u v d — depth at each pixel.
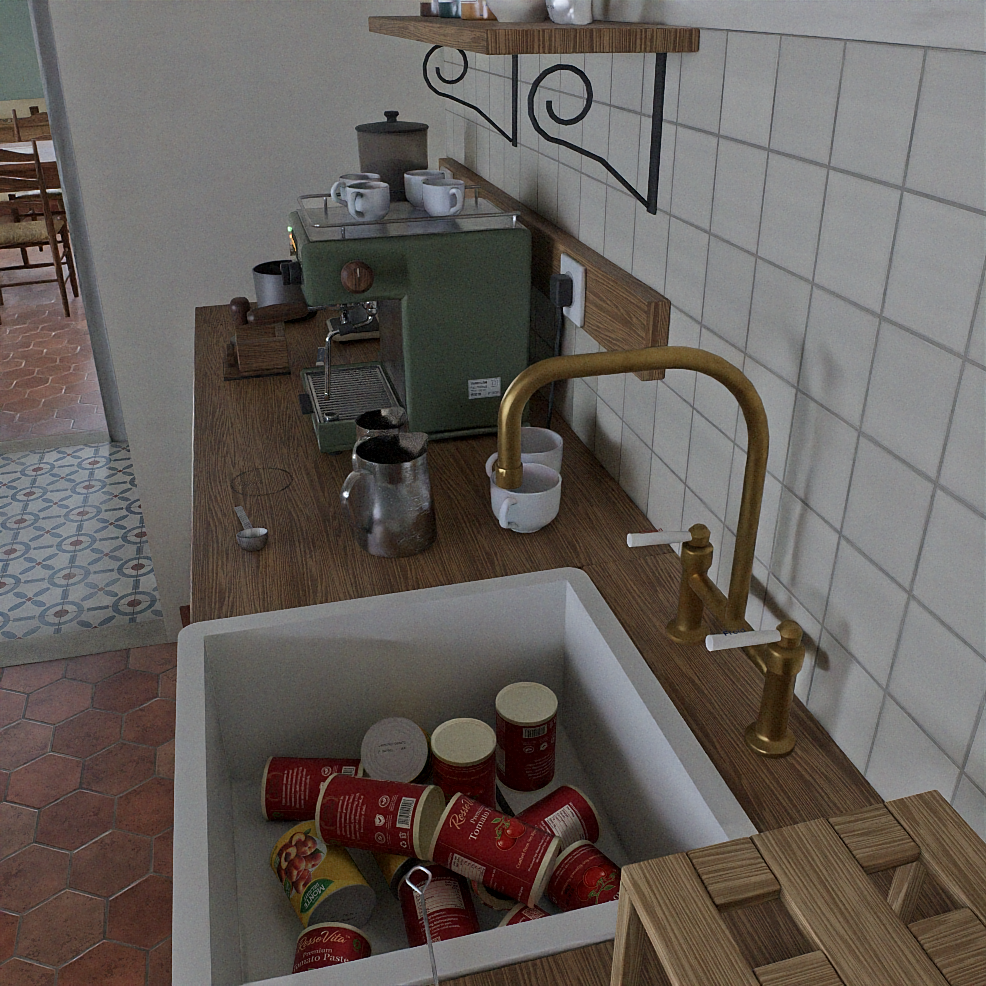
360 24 1.981
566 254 1.349
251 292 2.176
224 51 1.937
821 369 0.845
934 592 0.734
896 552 0.774
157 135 1.975
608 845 1.072
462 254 1.355
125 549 2.958
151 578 2.811
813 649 0.916
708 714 0.936
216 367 1.804
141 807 2.015
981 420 0.662
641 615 1.085
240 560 1.193
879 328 0.758
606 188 1.270
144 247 2.070
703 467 1.099
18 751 2.162
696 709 0.943
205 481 1.386
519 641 1.168
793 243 0.861
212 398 1.667
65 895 1.810
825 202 0.805
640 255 1.192
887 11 0.710
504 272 1.384
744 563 0.900
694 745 0.892
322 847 0.977
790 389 0.899
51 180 5.193
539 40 0.933
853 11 0.749
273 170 2.069
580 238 1.390
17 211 5.932
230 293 2.164
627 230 1.221
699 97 0.992
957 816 0.639
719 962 0.544
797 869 0.603
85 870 1.865
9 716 2.269
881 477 0.781
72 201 3.238
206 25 1.906
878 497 0.788
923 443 0.725
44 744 2.184
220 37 1.923
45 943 1.714
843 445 0.827
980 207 0.635
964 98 0.634
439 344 1.408
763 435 0.838
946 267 0.675
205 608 1.101
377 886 1.023
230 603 1.110
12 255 6.361
